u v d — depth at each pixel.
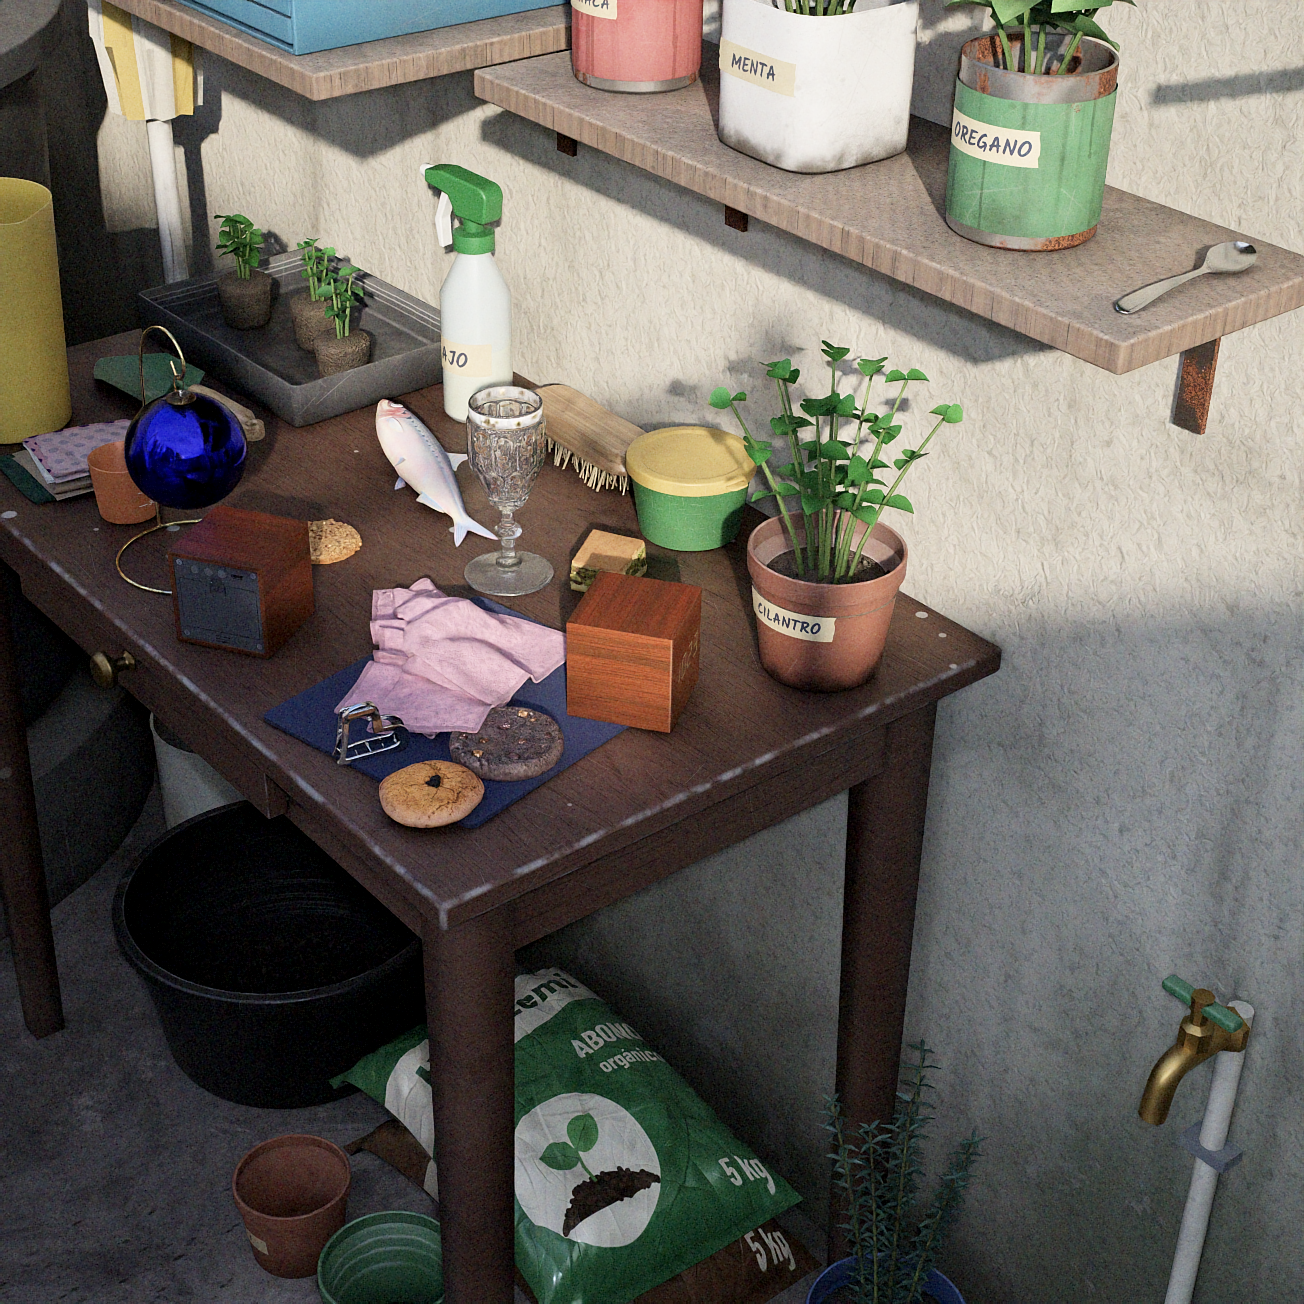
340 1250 2.102
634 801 1.549
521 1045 2.213
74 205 2.928
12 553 2.020
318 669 1.692
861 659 1.663
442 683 1.642
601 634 1.586
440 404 2.108
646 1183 2.078
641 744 1.611
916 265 1.382
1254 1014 1.660
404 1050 2.249
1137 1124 1.811
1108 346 1.276
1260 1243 1.739
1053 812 1.766
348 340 2.102
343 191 2.345
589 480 1.962
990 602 1.743
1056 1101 1.887
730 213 1.832
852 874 1.868
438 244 2.227
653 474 1.828
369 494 1.944
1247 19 1.374
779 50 1.471
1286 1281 1.730
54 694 2.718
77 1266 2.205
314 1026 2.311
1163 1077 1.608
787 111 1.487
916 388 1.729
